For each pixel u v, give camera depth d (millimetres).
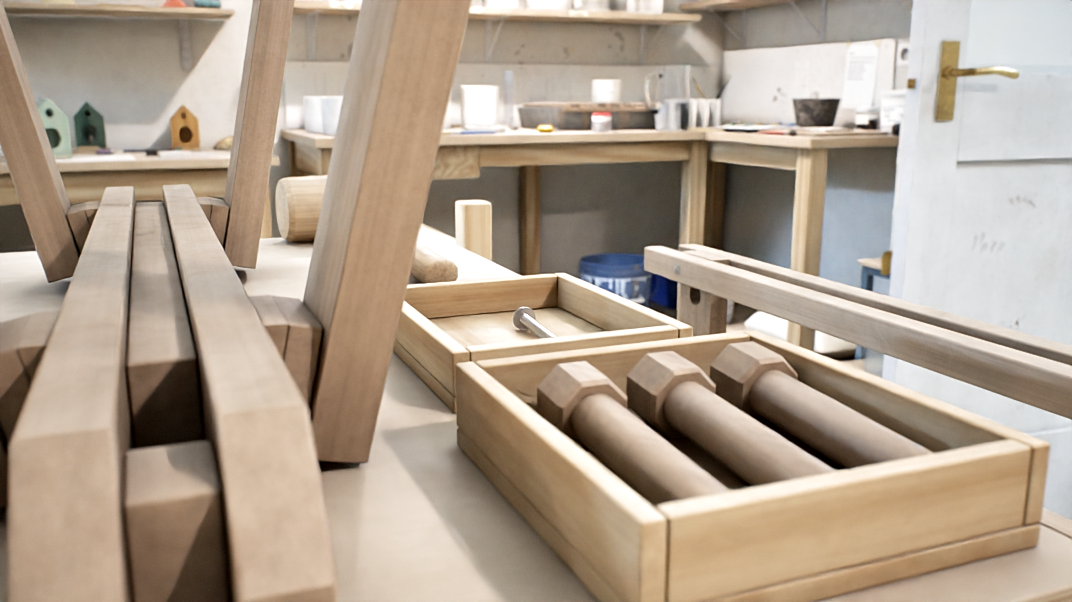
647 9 3586
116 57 3021
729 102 3832
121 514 214
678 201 3924
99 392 244
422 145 315
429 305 543
